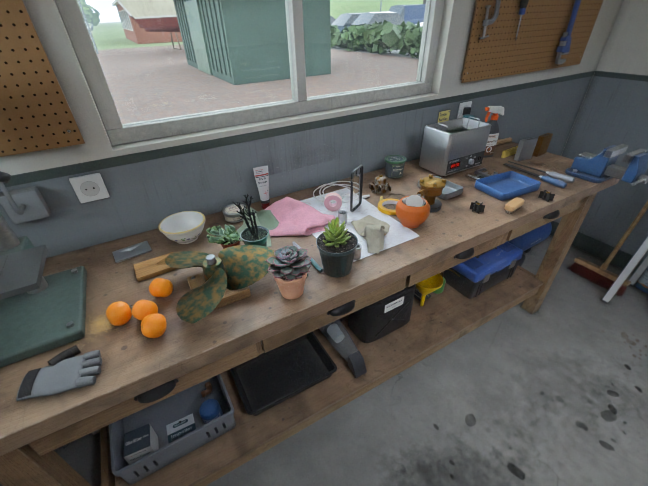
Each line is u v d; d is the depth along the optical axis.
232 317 0.851
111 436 1.136
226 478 1.343
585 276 2.221
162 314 0.867
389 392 1.626
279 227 1.182
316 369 1.460
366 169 1.588
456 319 1.675
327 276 0.972
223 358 0.891
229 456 1.184
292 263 0.867
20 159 0.939
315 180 1.473
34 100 0.875
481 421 1.499
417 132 1.632
